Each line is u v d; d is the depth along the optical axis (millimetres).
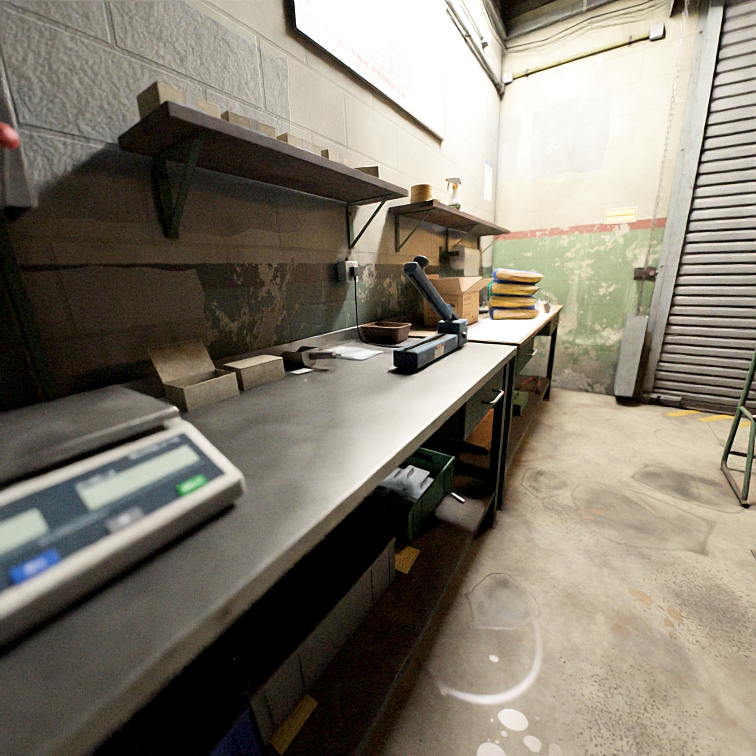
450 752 749
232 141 697
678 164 2238
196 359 831
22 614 250
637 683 857
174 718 663
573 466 1868
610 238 2582
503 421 1313
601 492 1636
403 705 844
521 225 2913
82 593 283
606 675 881
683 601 1067
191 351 829
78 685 225
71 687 223
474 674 906
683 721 770
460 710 828
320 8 1065
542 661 927
